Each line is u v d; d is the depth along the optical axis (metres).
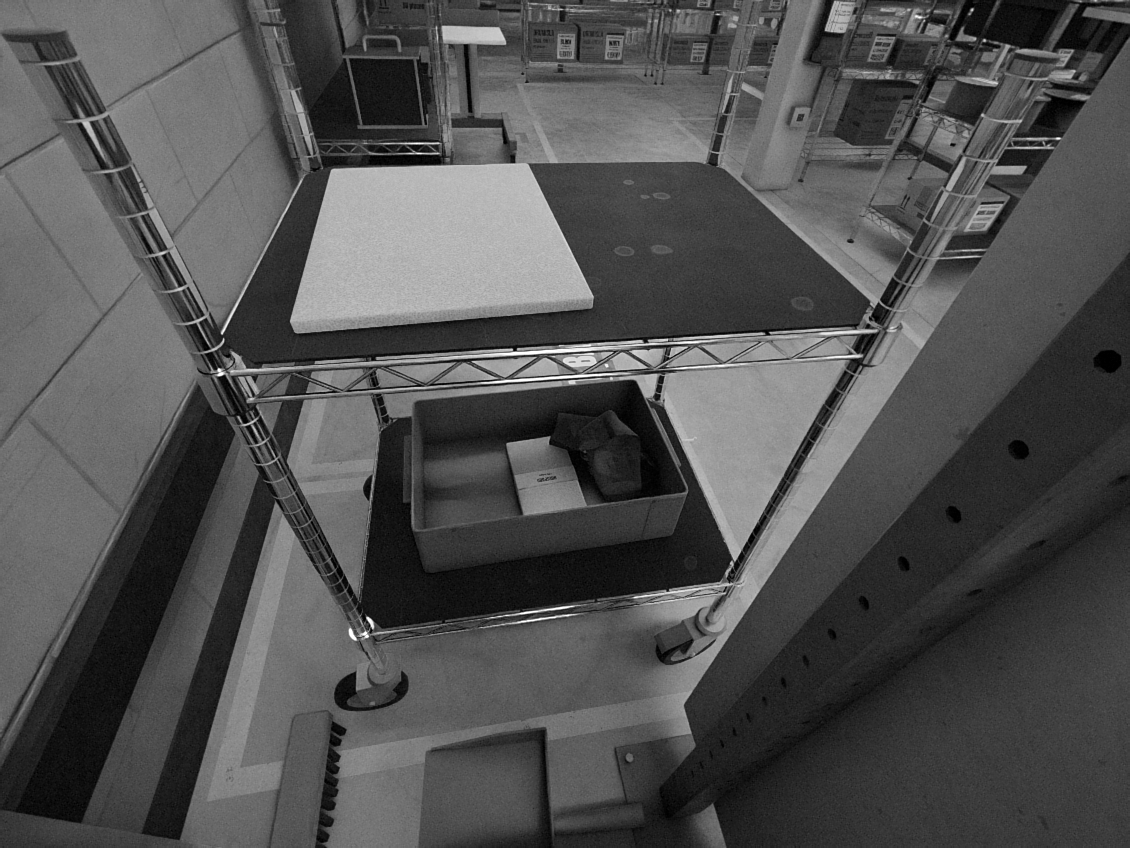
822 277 0.534
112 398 0.738
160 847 0.500
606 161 3.129
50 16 0.684
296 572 1.120
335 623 1.044
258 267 0.500
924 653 0.367
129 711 0.719
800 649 0.416
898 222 2.213
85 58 0.742
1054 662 0.281
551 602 0.779
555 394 0.960
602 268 0.528
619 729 0.929
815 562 0.484
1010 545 0.251
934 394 0.341
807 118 2.606
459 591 0.786
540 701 0.956
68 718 0.578
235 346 0.410
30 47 0.246
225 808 0.824
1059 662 0.278
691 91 4.557
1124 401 0.192
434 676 0.980
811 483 1.364
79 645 0.614
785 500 0.661
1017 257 0.282
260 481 1.179
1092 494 0.225
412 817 0.826
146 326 0.828
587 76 4.815
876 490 0.399
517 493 0.898
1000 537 0.245
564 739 0.914
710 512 0.912
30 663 0.576
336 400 1.515
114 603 0.662
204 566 0.933
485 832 0.813
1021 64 0.336
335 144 1.505
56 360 0.646
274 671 0.974
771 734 0.483
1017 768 0.306
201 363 0.382
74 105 0.266
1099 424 0.200
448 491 0.906
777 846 0.602
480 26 2.730
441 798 0.842
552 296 0.462
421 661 0.998
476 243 0.530
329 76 2.167
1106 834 0.263
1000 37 2.775
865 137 3.047
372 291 0.455
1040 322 0.273
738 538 1.231
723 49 4.613
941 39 1.896
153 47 0.913
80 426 0.675
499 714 0.938
